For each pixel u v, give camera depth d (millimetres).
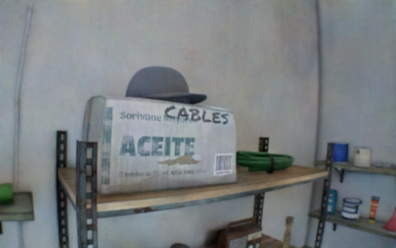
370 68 1396
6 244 666
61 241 771
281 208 1486
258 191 730
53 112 761
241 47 1230
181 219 1062
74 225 805
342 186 1528
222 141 696
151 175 585
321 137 1682
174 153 612
